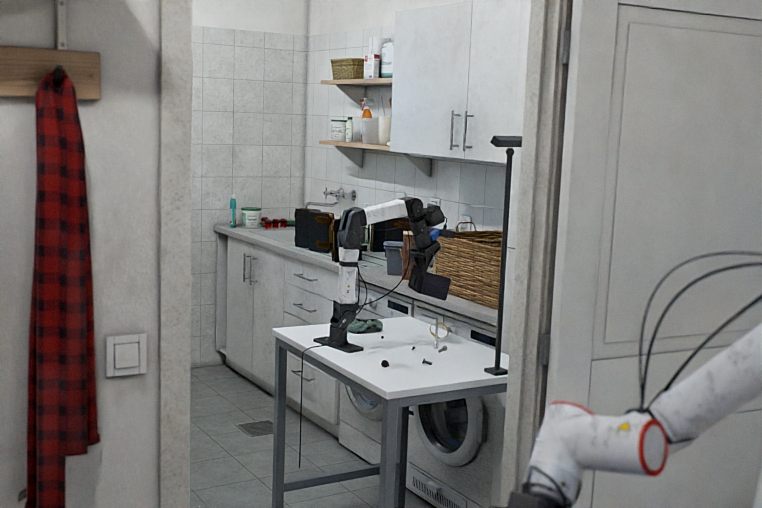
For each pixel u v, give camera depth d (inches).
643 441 49.29
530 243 97.04
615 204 95.66
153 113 72.07
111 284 72.33
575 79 91.02
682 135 98.29
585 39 90.50
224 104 219.38
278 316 194.78
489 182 168.90
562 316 94.52
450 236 126.86
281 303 193.19
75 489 73.27
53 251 65.90
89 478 73.74
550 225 95.34
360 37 206.26
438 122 158.21
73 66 67.70
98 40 69.04
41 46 66.99
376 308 161.08
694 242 101.48
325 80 202.83
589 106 91.97
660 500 105.26
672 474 105.50
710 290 103.73
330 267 172.04
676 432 52.08
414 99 164.23
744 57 100.62
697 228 101.36
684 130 98.31
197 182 218.73
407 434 145.58
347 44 211.43
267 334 200.09
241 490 153.30
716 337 105.65
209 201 221.04
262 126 225.39
